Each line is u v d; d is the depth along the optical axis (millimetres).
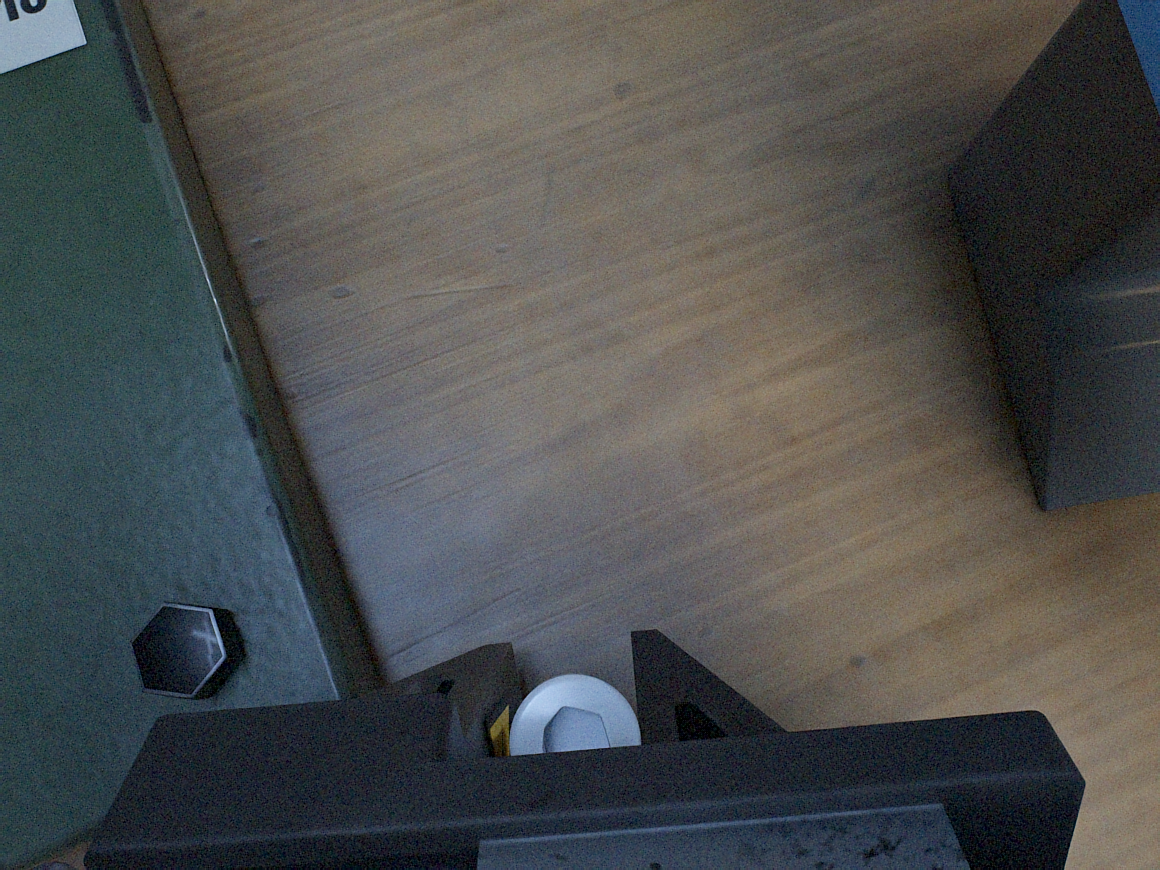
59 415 141
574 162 177
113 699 131
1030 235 151
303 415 164
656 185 176
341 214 174
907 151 179
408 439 163
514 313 169
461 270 171
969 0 187
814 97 181
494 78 182
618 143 178
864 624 156
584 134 179
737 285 171
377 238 173
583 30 184
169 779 84
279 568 136
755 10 186
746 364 167
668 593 157
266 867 84
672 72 182
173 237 149
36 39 157
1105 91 127
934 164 178
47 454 139
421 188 175
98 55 157
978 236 168
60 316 145
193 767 85
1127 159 125
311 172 176
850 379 167
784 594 157
